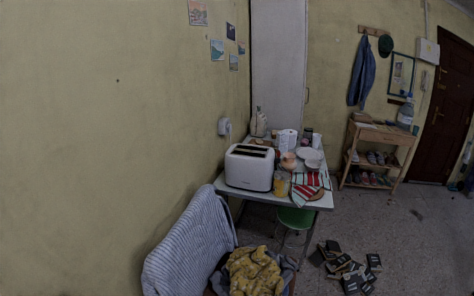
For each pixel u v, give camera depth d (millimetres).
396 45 1182
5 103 89
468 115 998
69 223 221
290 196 773
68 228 216
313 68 1630
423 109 1325
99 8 210
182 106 587
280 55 1207
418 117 1390
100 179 307
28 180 142
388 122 1473
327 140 1928
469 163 1173
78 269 215
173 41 471
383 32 1171
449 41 807
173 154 573
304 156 1081
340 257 1016
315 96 1756
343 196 1715
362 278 824
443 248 764
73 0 147
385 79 1396
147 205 463
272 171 764
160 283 334
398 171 1751
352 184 1729
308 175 886
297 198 745
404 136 1295
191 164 695
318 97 1750
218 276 580
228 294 522
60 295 143
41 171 170
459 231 798
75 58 205
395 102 1440
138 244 419
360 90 1418
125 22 289
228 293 521
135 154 409
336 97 1683
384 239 1126
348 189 1808
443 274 555
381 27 1165
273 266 556
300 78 1241
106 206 321
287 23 1075
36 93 146
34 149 156
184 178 654
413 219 1214
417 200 1428
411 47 1110
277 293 457
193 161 708
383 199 1574
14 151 116
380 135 1393
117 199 355
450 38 780
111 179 338
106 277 286
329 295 828
